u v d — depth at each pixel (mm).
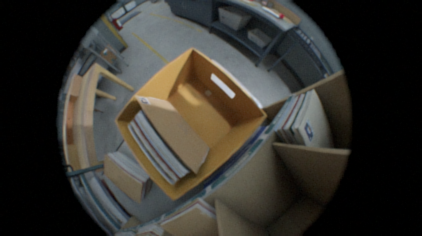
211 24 1079
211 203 137
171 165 212
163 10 1497
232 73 1204
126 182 222
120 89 1199
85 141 354
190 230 102
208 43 1269
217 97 338
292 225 73
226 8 847
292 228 65
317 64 454
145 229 114
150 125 224
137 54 1273
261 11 449
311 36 396
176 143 187
